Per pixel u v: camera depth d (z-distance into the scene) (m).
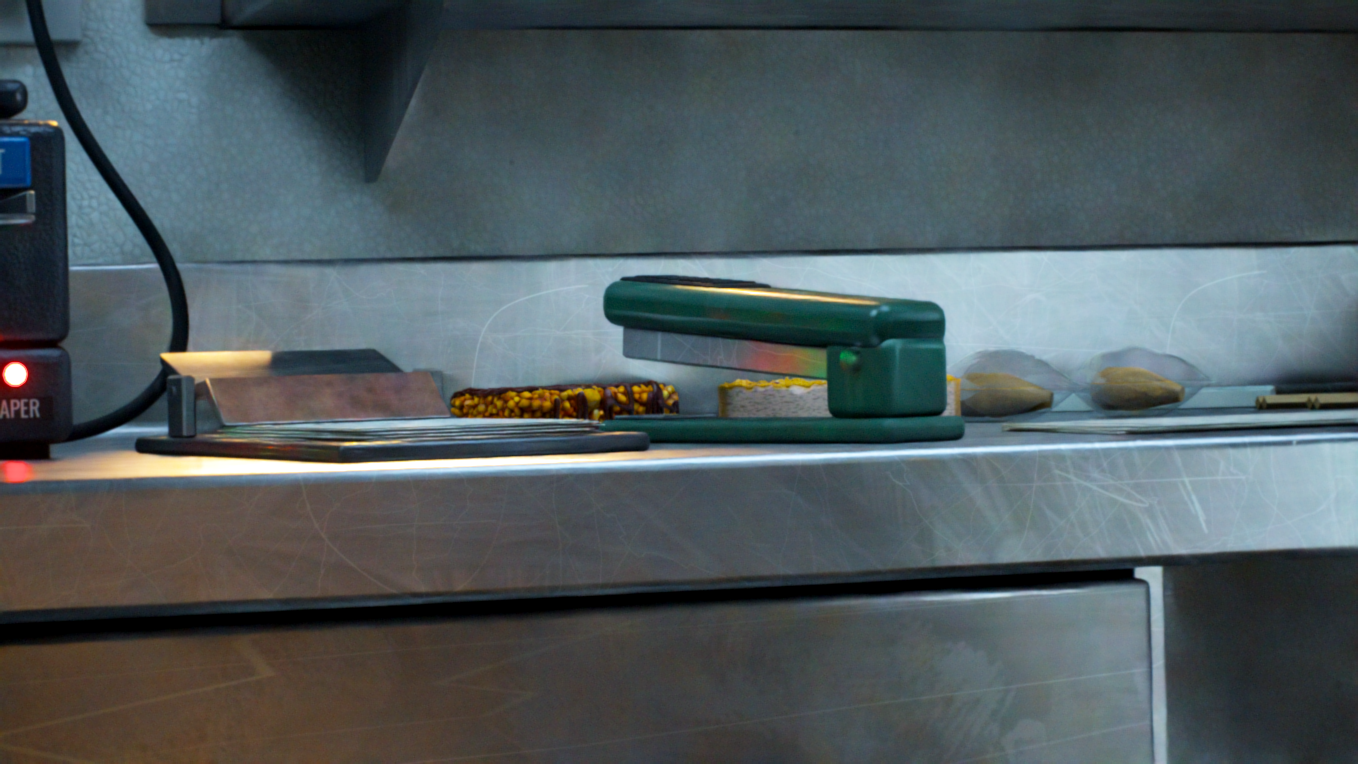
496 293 1.571
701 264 1.601
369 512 0.956
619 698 1.001
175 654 0.961
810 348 1.092
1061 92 1.694
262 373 1.195
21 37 1.532
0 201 1.106
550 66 1.614
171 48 1.559
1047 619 1.043
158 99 1.557
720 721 1.011
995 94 1.683
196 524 0.941
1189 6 1.603
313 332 1.545
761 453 0.995
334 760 0.975
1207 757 1.719
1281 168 1.731
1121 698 1.051
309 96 1.578
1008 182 1.685
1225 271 1.684
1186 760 1.715
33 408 1.147
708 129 1.638
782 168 1.649
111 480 0.936
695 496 0.985
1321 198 1.738
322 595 0.952
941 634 1.032
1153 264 1.672
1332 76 1.740
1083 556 1.023
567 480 0.974
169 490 0.939
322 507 0.952
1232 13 1.642
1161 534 1.031
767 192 1.647
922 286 1.635
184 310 1.421
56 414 1.151
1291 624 1.733
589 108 1.620
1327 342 1.702
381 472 0.958
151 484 0.938
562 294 1.580
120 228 1.552
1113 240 1.703
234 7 1.545
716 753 1.011
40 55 1.434
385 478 0.958
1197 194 1.717
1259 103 1.728
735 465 0.989
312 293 1.545
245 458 1.091
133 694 0.958
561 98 1.615
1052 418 1.363
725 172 1.640
